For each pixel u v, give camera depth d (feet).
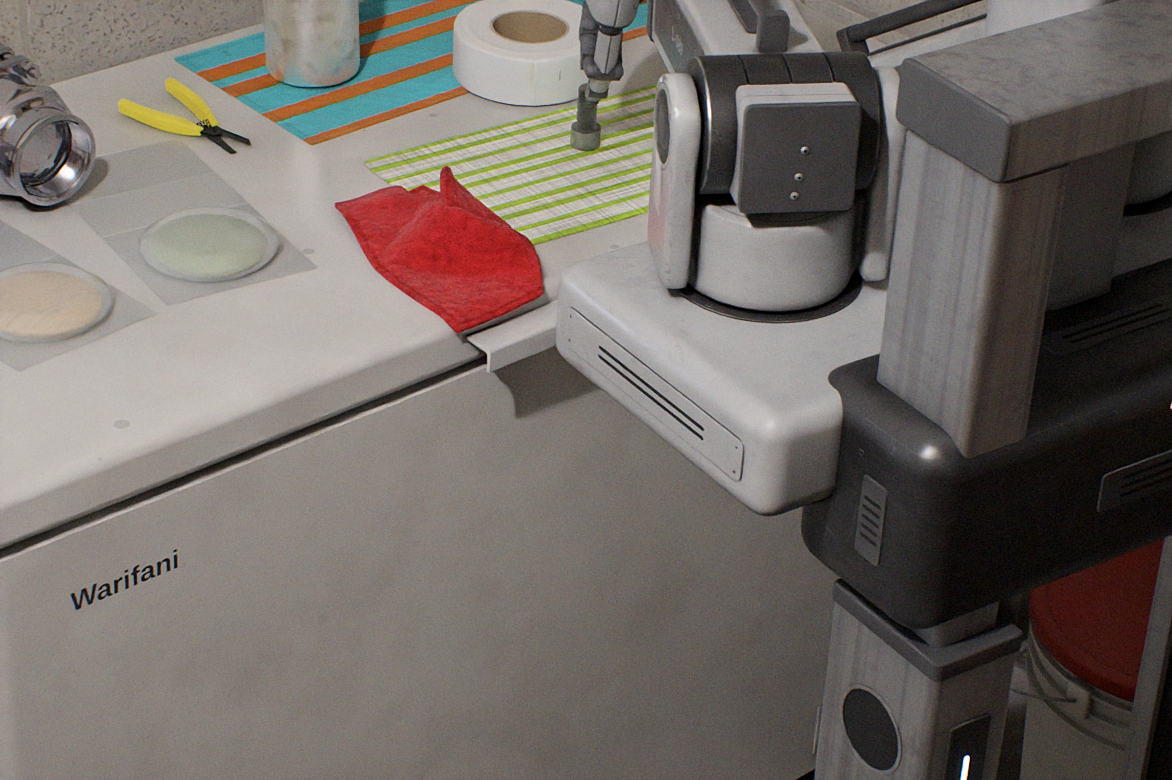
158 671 8.339
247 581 8.421
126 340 8.324
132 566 8.078
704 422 6.846
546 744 9.778
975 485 6.619
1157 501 7.062
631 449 9.369
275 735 8.812
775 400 6.733
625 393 7.123
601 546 9.493
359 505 8.601
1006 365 6.497
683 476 9.625
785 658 10.538
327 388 8.265
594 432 9.200
